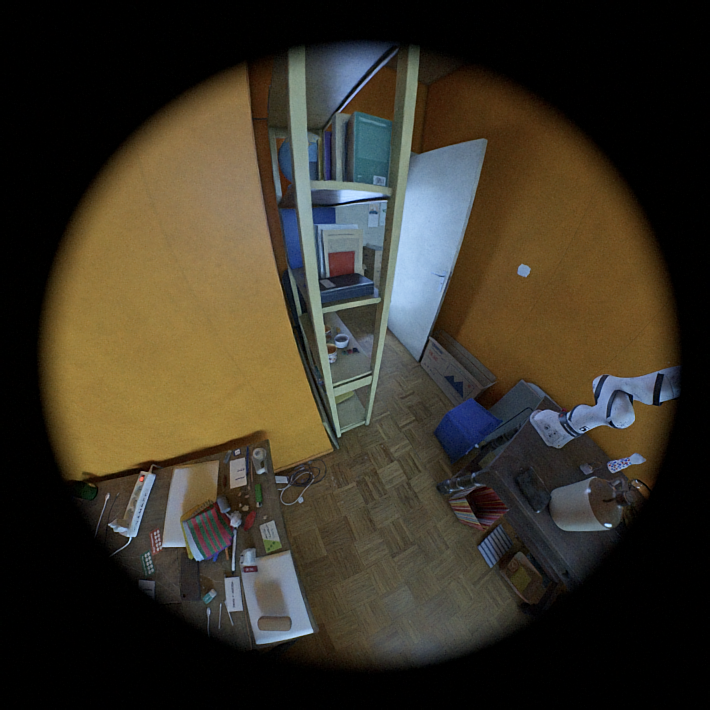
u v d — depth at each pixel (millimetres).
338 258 608
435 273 1312
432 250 1319
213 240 225
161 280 216
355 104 705
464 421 1073
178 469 484
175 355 311
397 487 1069
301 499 985
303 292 633
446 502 974
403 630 432
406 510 954
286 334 428
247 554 320
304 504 964
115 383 255
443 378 1656
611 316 464
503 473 509
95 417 254
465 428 1027
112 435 313
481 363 1333
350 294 588
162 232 175
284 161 504
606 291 460
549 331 781
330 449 1206
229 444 632
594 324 546
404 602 550
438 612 488
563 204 492
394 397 1645
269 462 568
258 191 209
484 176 781
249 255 272
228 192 190
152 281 207
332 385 811
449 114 705
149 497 379
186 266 227
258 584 283
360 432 1381
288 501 967
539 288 773
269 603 249
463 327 1428
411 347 2059
